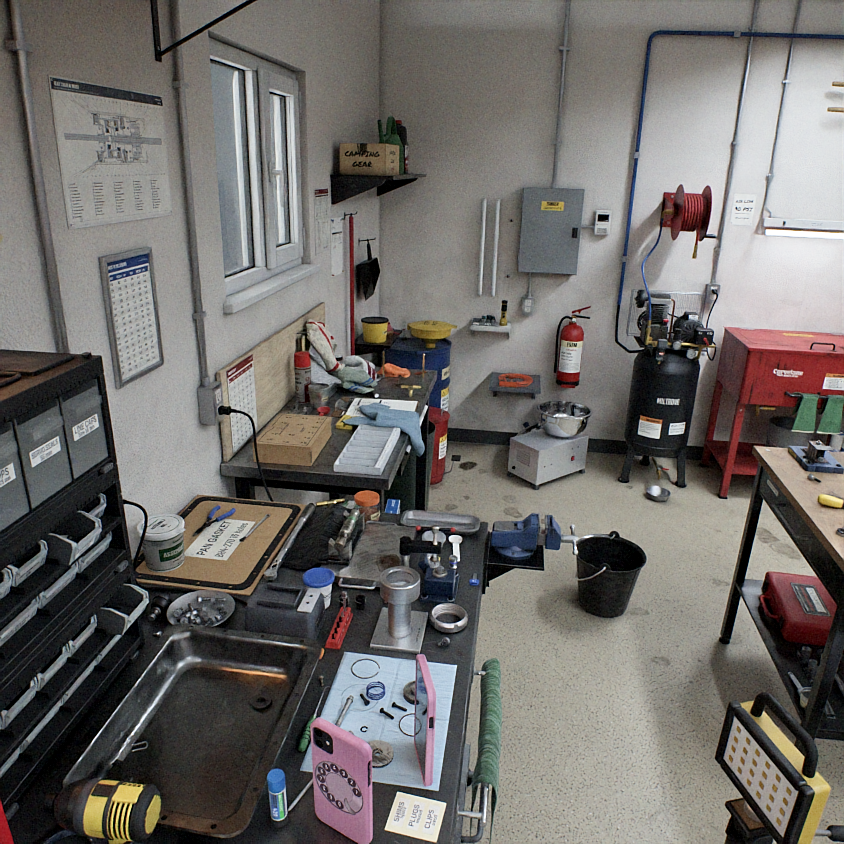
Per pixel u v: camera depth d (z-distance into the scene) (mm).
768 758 860
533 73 3882
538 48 3833
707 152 3887
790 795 821
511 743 2265
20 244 1223
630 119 3889
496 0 3779
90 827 764
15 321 1227
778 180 3879
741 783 915
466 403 4647
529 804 2042
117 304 1533
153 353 1707
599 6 3713
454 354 4539
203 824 939
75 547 1102
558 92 3897
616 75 3821
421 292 4428
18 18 1136
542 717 2377
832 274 4009
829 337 3958
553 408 4356
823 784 803
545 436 4195
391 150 3223
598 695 2482
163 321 1758
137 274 1605
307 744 1151
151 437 1742
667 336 4287
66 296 1365
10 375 1037
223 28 1953
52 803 789
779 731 883
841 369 3638
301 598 1427
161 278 1731
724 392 4354
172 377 1828
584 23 3753
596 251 4174
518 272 4290
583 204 4090
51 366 1086
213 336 2060
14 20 1134
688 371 3854
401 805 1046
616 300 4258
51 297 1310
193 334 1930
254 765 1112
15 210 1203
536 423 4368
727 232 4020
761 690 2512
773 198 3916
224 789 1064
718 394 4255
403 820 1021
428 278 4389
